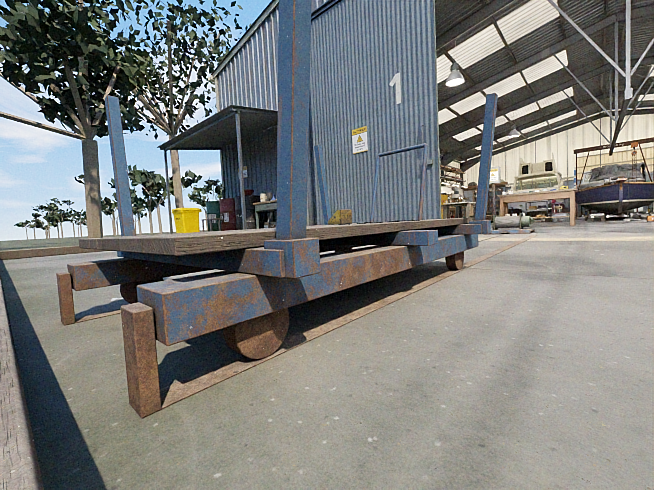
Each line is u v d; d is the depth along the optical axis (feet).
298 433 1.603
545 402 1.756
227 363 2.451
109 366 2.539
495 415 1.665
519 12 26.820
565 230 17.121
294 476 1.330
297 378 2.178
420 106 14.005
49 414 1.894
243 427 1.675
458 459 1.377
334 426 1.644
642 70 40.789
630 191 25.078
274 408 1.834
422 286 4.856
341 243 4.842
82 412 1.897
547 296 3.953
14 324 3.947
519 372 2.102
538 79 40.176
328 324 3.268
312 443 1.525
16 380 1.313
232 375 2.251
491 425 1.587
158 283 2.119
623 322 2.919
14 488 0.732
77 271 3.778
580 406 1.703
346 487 1.262
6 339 1.833
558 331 2.783
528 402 1.764
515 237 13.981
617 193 25.198
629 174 45.798
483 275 5.551
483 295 4.167
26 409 1.109
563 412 1.660
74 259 14.627
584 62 38.039
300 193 2.107
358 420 1.683
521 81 39.882
